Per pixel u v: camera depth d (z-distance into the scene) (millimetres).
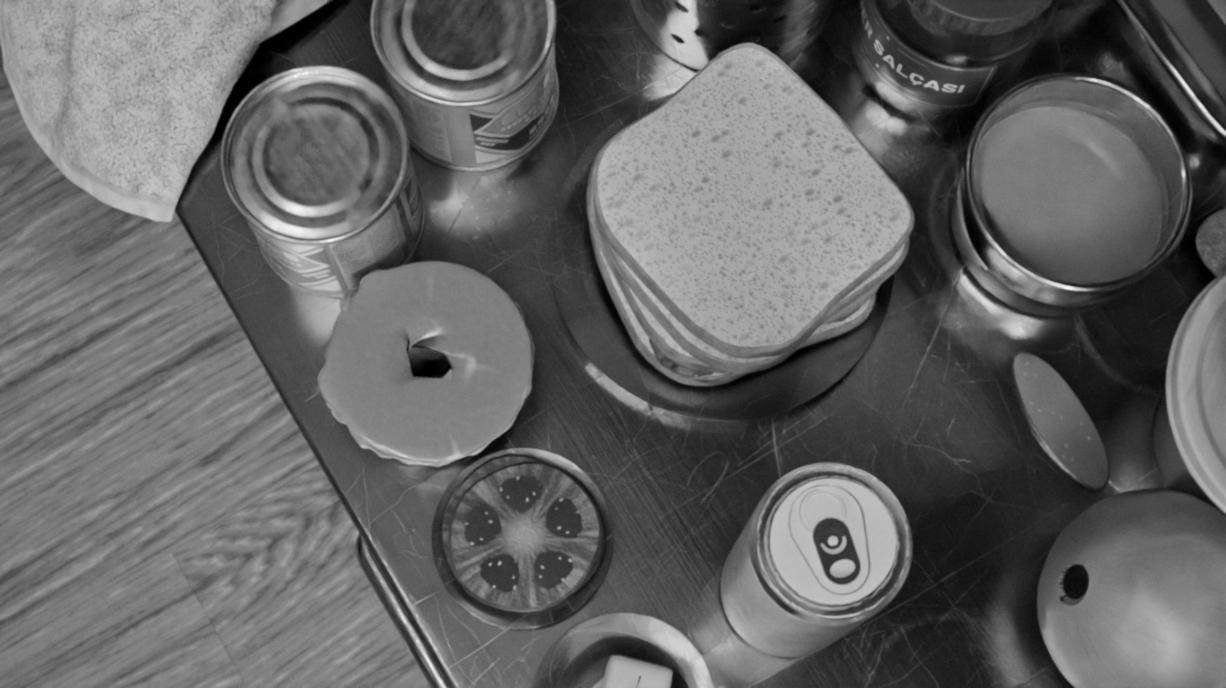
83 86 796
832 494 634
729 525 777
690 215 730
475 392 754
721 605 769
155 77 797
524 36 748
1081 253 783
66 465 1654
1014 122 797
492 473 754
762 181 734
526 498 750
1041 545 775
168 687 1607
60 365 1677
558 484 752
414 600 769
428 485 781
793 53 819
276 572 1632
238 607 1624
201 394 1671
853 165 735
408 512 778
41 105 849
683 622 767
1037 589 770
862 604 627
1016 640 765
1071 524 730
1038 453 784
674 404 777
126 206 809
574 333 784
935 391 791
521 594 742
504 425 751
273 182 732
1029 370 789
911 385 792
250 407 1668
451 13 750
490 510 749
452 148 790
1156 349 796
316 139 736
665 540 775
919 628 767
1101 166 793
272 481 1652
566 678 758
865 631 766
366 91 743
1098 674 700
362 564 949
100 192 813
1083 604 697
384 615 1623
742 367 735
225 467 1655
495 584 742
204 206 810
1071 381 792
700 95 741
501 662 763
